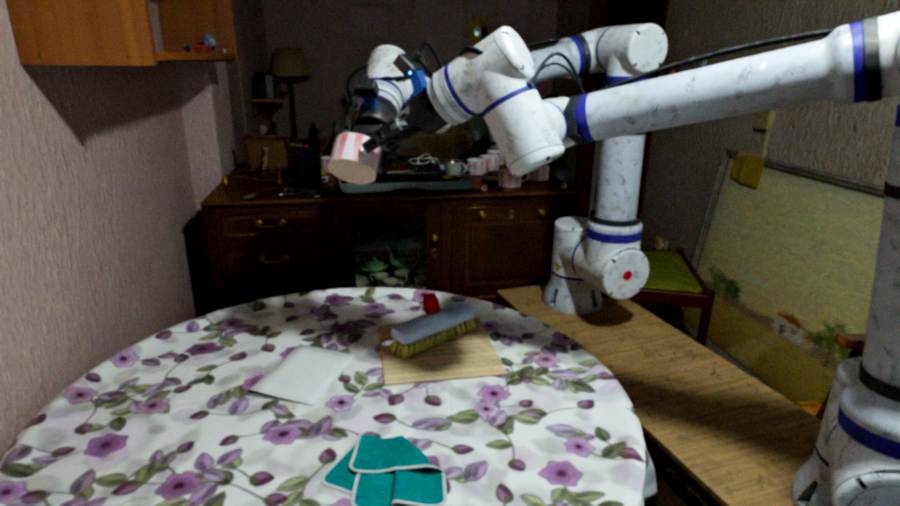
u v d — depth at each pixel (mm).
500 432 1045
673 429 1264
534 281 2326
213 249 2046
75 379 1297
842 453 808
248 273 2099
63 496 881
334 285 2175
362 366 1262
